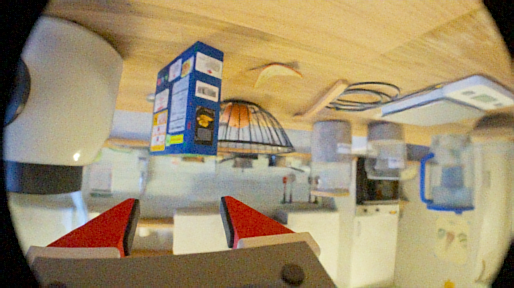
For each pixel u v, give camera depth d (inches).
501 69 9.78
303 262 2.40
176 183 87.67
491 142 115.38
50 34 7.18
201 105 10.07
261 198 98.21
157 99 13.00
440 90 13.34
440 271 95.46
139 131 64.53
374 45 8.45
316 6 6.60
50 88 7.41
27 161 7.44
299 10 6.84
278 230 3.73
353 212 87.12
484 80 10.92
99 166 79.16
